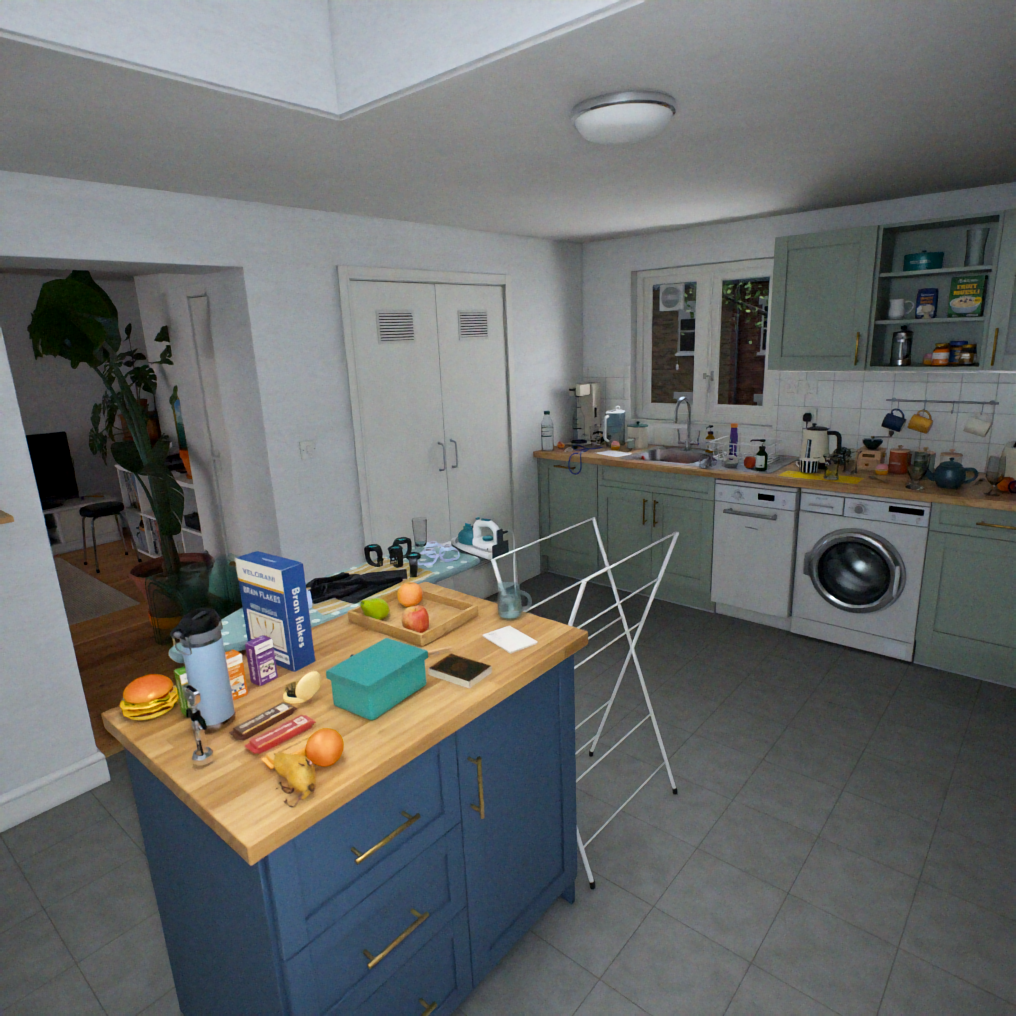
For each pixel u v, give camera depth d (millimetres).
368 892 1341
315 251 3108
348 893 1300
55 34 1288
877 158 2535
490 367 4129
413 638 1774
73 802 2589
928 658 3323
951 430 3476
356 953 1349
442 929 1540
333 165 2310
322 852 1245
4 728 2421
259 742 1340
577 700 3156
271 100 1646
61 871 2248
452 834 1520
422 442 3784
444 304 3768
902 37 1445
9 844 2382
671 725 2928
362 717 1446
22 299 5694
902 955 1831
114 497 6035
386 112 1789
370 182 2585
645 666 3447
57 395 5984
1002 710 2938
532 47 1384
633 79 1625
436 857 1488
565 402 4778
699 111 1889
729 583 3857
